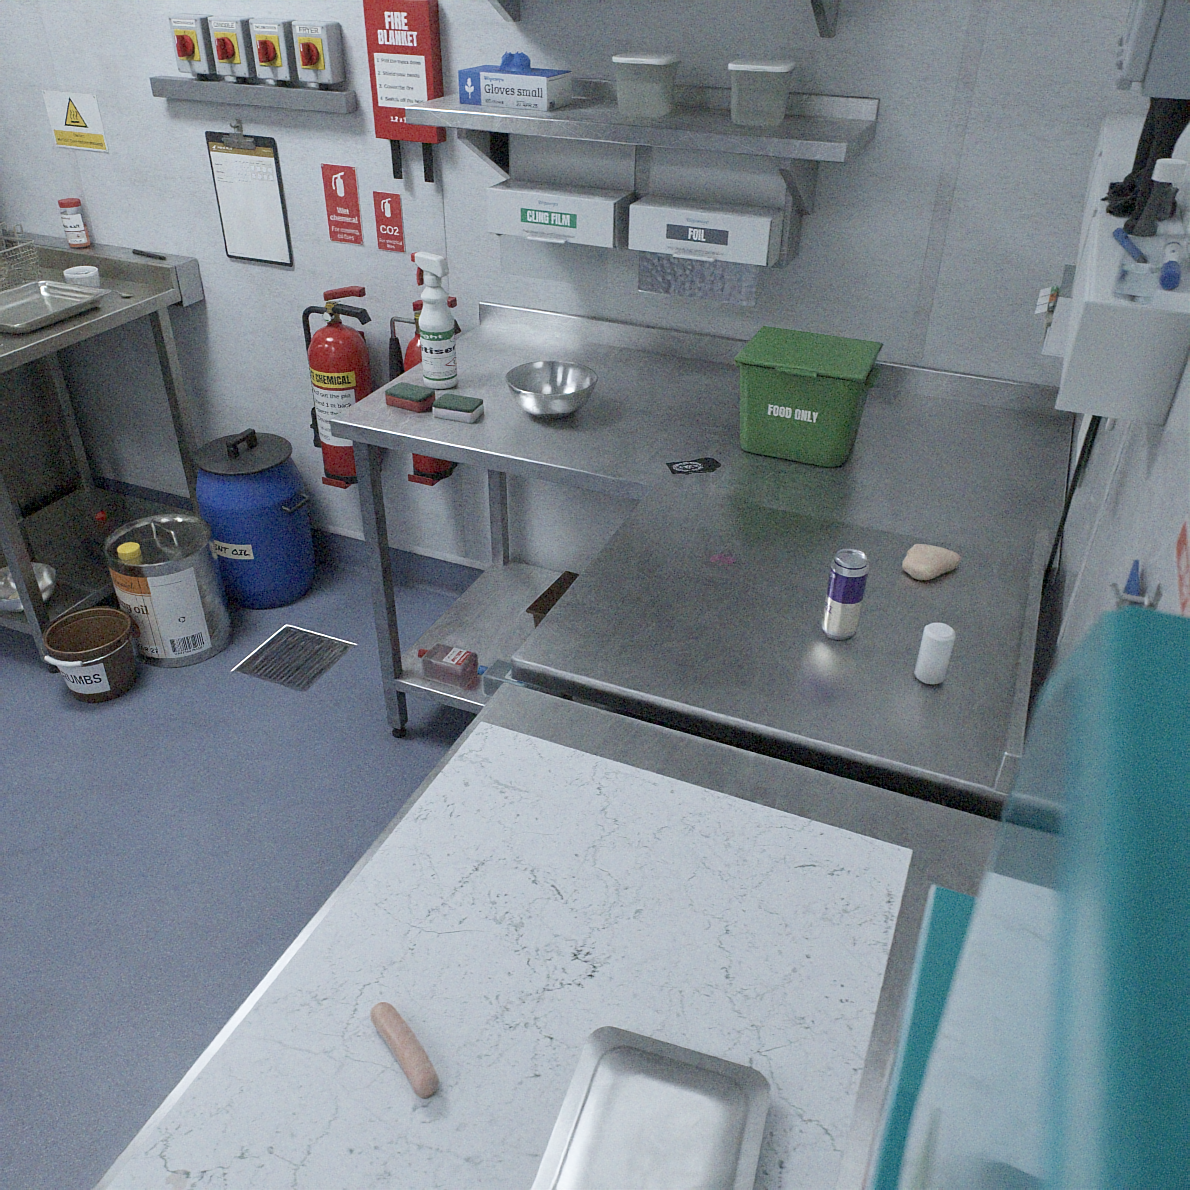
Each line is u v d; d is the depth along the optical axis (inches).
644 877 46.72
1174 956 10.47
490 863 47.32
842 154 75.33
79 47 110.85
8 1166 70.12
